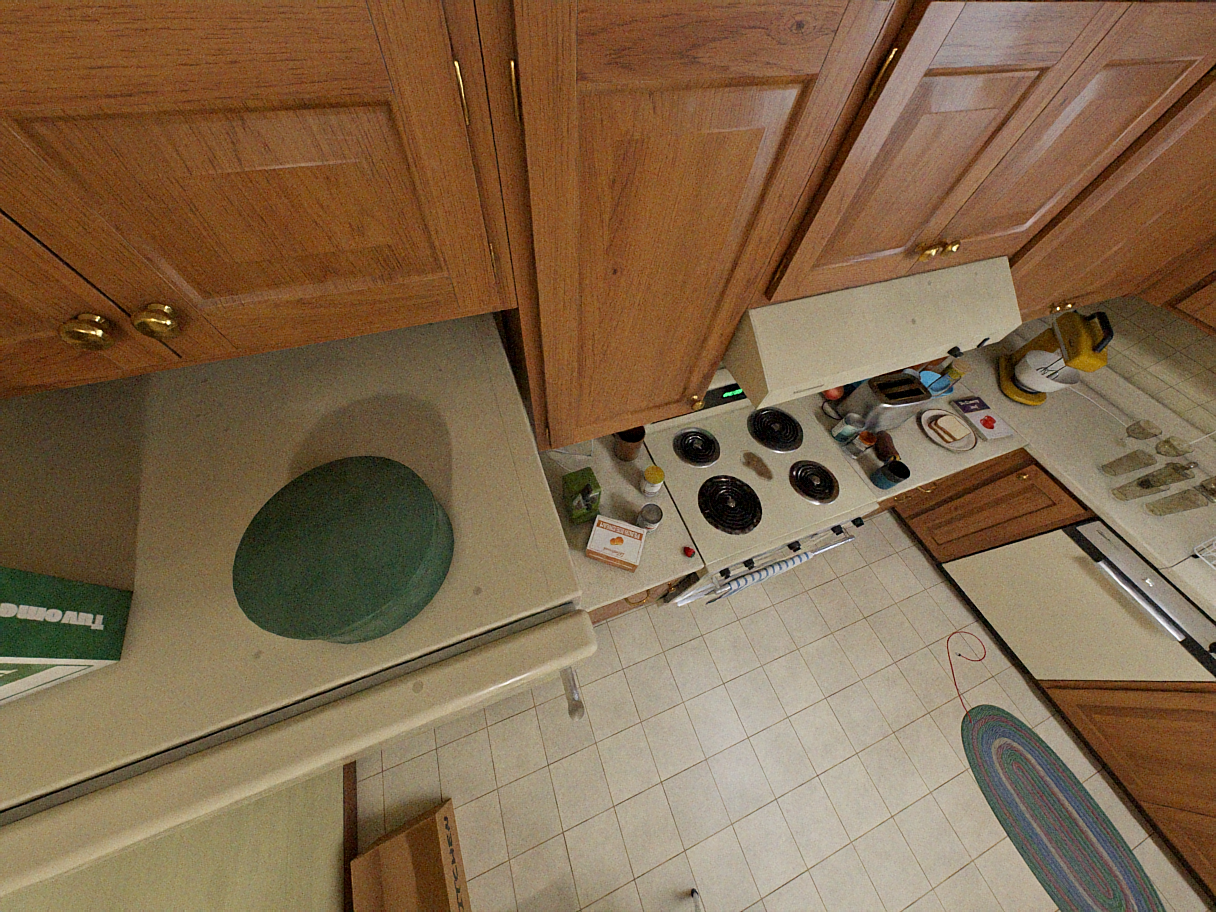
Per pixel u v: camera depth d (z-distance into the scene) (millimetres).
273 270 398
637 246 521
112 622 387
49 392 553
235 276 391
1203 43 566
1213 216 1091
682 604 1855
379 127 337
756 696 1829
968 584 2013
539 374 695
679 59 366
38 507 462
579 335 631
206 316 409
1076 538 1564
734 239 574
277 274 404
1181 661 1386
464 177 385
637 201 469
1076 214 832
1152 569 1391
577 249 496
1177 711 1427
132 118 287
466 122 356
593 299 575
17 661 315
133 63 263
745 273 634
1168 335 1573
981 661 1966
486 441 547
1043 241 879
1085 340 1518
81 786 344
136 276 360
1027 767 1731
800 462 1482
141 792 335
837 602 2088
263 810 1137
